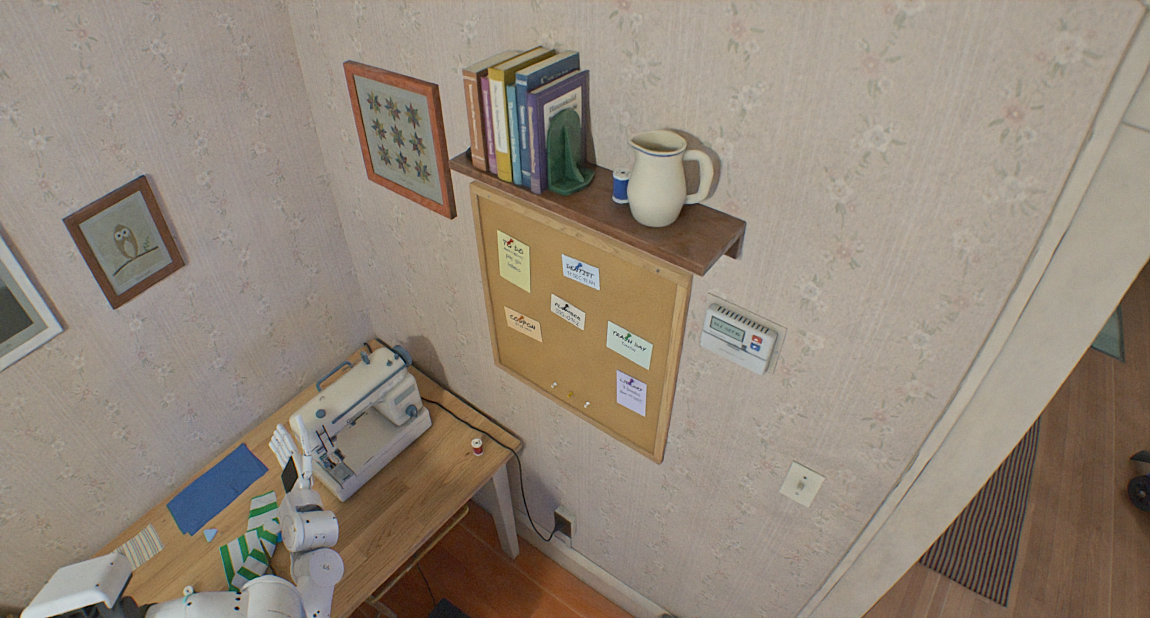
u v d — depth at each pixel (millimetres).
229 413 1706
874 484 992
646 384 1238
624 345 1211
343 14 1234
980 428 773
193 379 1556
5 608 1243
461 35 1047
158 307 1391
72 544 1356
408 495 1610
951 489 861
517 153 929
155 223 1291
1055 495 2248
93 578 640
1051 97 526
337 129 1516
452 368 1842
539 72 853
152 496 1549
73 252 1151
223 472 1638
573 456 1650
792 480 1120
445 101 1177
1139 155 480
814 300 881
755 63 741
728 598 1556
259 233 1576
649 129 908
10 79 917
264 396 1801
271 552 1442
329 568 1078
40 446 1211
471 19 1010
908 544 985
